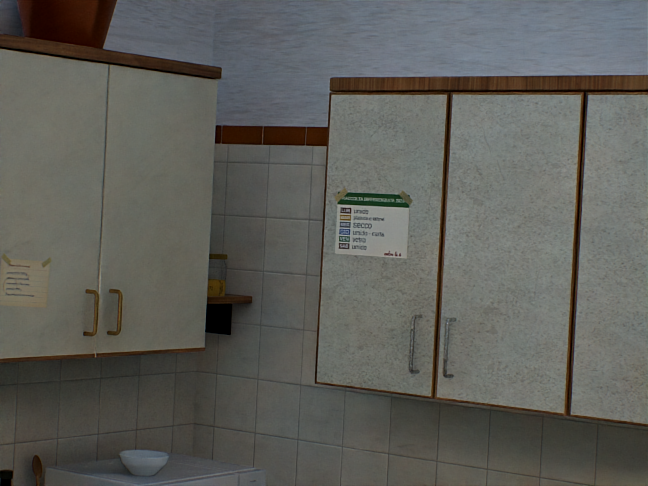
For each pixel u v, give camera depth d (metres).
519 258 3.747
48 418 4.296
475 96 3.823
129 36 4.464
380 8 4.396
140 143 4.032
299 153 4.549
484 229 3.802
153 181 4.076
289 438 4.553
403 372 3.928
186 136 4.165
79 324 3.897
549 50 4.093
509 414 4.143
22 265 3.741
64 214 3.840
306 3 4.543
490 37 4.194
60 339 3.850
